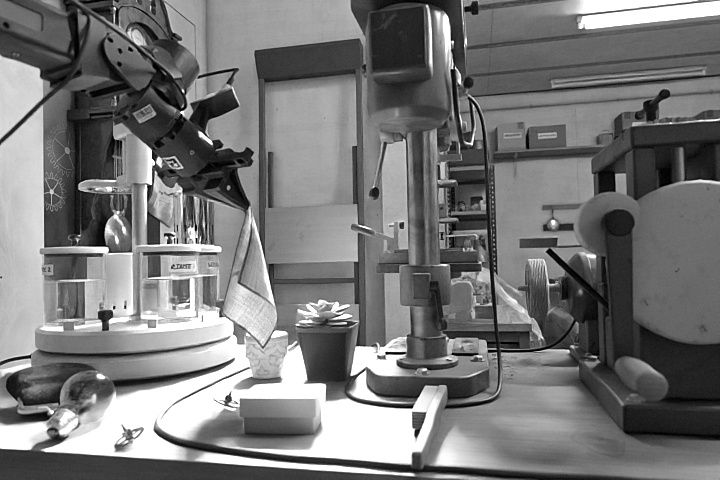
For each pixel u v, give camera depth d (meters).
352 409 0.657
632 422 0.546
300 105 2.132
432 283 0.735
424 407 0.577
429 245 0.770
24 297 1.301
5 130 1.262
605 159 0.686
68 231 1.446
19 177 1.297
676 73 4.734
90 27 0.510
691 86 4.847
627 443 0.520
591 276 0.881
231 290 0.724
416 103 0.612
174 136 0.612
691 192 0.532
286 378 0.835
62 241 1.425
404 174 1.994
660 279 0.535
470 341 0.948
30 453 0.540
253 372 0.839
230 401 0.676
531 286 0.909
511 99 5.191
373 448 0.522
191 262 0.883
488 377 0.745
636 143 0.570
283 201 2.139
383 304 2.041
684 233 0.531
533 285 0.908
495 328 0.780
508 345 2.097
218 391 0.762
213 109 0.660
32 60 0.503
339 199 2.088
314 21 2.127
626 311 0.519
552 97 5.108
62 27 0.498
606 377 0.668
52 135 1.401
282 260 2.063
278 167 2.147
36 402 0.652
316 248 2.035
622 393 0.591
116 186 1.006
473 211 4.270
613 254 0.523
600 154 0.712
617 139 0.625
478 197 4.880
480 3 3.324
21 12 0.467
